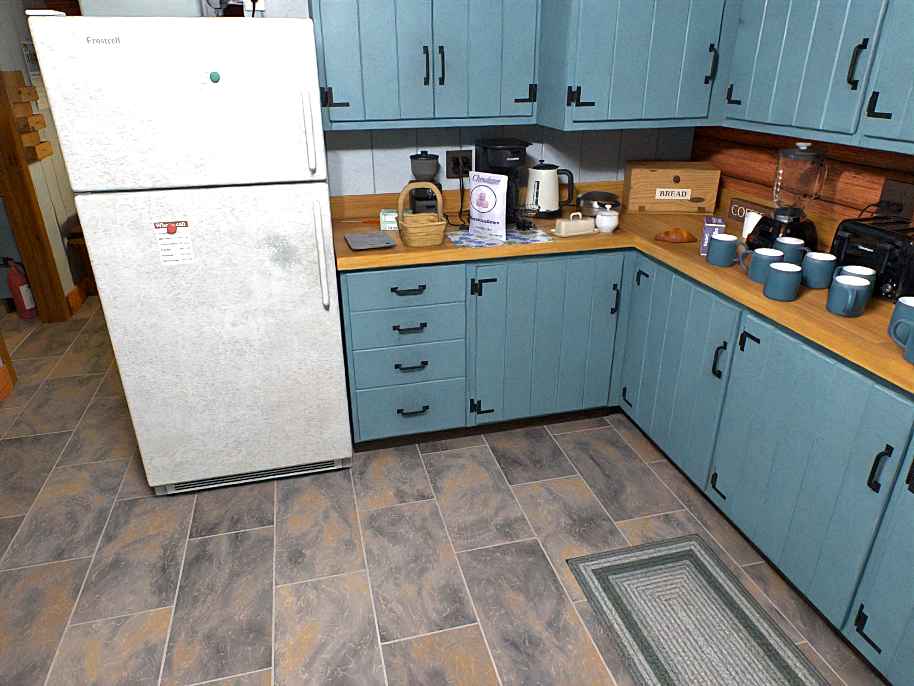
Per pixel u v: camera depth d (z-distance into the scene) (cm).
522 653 179.4
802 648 180.3
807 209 245.4
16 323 409.1
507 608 194.2
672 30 222.1
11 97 363.6
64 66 173.2
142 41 175.3
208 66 181.8
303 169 199.8
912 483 144.9
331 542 221.3
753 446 197.5
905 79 166.0
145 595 199.9
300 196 202.9
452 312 245.5
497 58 238.7
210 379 220.6
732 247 207.7
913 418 143.5
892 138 171.7
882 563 155.5
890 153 207.3
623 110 229.6
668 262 228.2
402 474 257.3
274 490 248.4
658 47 223.3
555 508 237.2
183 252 200.9
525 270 245.9
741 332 200.3
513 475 256.2
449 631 186.5
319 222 202.6
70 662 177.7
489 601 196.7
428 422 263.5
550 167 270.5
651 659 176.5
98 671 175.0
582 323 262.5
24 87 370.5
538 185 272.9
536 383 269.1
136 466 263.6
